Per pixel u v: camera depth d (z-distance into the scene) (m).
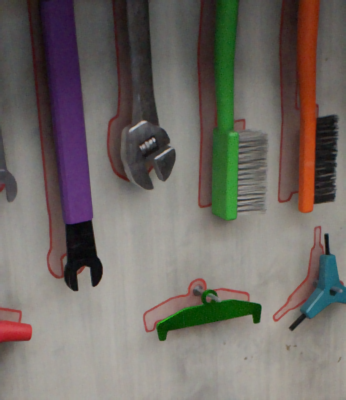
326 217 1.269
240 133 1.129
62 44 0.992
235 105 1.149
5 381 1.150
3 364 1.141
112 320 1.184
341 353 1.368
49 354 1.163
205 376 1.278
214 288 1.232
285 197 1.229
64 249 1.121
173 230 1.175
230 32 1.067
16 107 1.035
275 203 1.226
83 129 1.033
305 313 1.267
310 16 1.103
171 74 1.099
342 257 1.305
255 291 1.262
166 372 1.248
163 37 1.079
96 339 1.184
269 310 1.284
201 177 1.165
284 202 1.231
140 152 1.074
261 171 1.133
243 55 1.130
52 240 1.110
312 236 1.270
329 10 1.158
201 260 1.208
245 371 1.304
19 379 1.157
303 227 1.259
